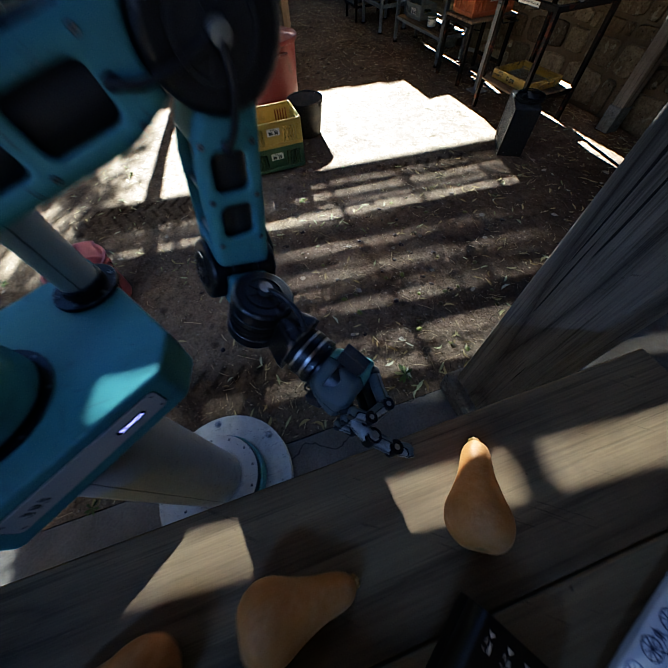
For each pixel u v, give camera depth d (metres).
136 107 0.203
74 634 0.312
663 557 0.316
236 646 0.299
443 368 1.303
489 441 0.389
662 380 0.418
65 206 2.166
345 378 0.320
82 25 0.167
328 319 1.484
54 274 0.377
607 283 0.528
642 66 1.951
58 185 0.210
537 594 0.307
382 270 1.635
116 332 0.390
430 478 0.370
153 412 0.382
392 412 1.214
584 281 0.566
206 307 1.573
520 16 2.702
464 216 1.839
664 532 0.330
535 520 0.340
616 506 0.343
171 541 0.351
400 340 1.395
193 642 0.303
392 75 3.112
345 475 0.377
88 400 0.340
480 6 2.477
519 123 1.988
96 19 0.168
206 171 0.261
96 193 2.234
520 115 1.951
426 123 2.511
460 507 0.305
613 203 0.483
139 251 1.849
